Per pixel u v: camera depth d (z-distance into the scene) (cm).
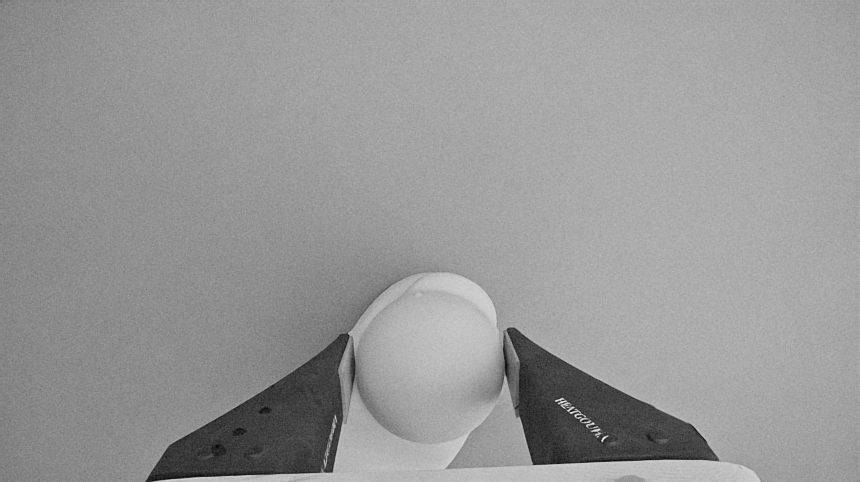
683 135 24.3
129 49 23.1
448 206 24.5
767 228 25.0
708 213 24.8
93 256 24.3
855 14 23.8
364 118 23.8
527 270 24.9
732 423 26.3
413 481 10.8
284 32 23.3
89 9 22.9
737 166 24.6
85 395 25.1
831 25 23.9
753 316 25.6
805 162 24.7
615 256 25.0
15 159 23.6
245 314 24.8
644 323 25.4
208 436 13.2
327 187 24.2
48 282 24.4
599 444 12.4
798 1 23.7
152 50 23.2
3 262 24.2
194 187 24.0
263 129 23.8
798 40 23.9
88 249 24.2
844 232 25.2
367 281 24.8
